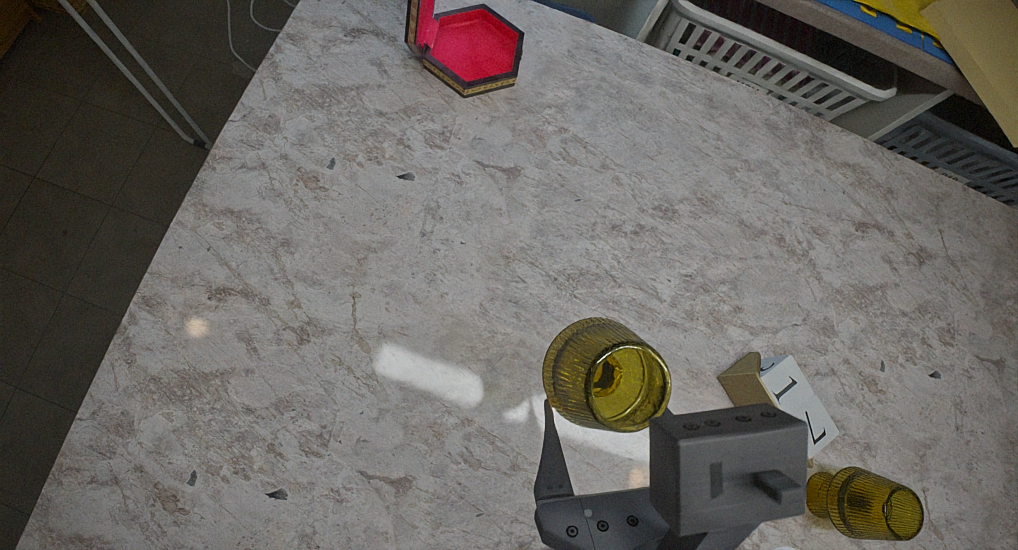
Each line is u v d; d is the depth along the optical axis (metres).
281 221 0.692
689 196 0.781
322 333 0.660
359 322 0.670
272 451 0.615
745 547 0.653
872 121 1.029
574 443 0.663
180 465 0.596
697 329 0.726
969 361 0.773
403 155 0.739
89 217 1.410
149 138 1.495
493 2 0.833
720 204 0.785
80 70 1.526
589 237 0.741
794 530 0.667
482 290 0.702
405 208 0.718
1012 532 0.705
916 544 0.682
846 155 0.846
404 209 0.718
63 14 1.571
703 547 0.223
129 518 0.572
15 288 1.330
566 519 0.314
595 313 0.713
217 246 0.672
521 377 0.678
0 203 1.385
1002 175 1.031
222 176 0.698
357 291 0.680
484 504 0.630
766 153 0.823
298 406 0.633
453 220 0.722
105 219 1.415
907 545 0.680
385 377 0.656
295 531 0.594
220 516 0.587
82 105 1.496
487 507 0.630
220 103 1.554
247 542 0.584
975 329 0.791
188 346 0.634
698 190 0.786
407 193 0.725
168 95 1.199
